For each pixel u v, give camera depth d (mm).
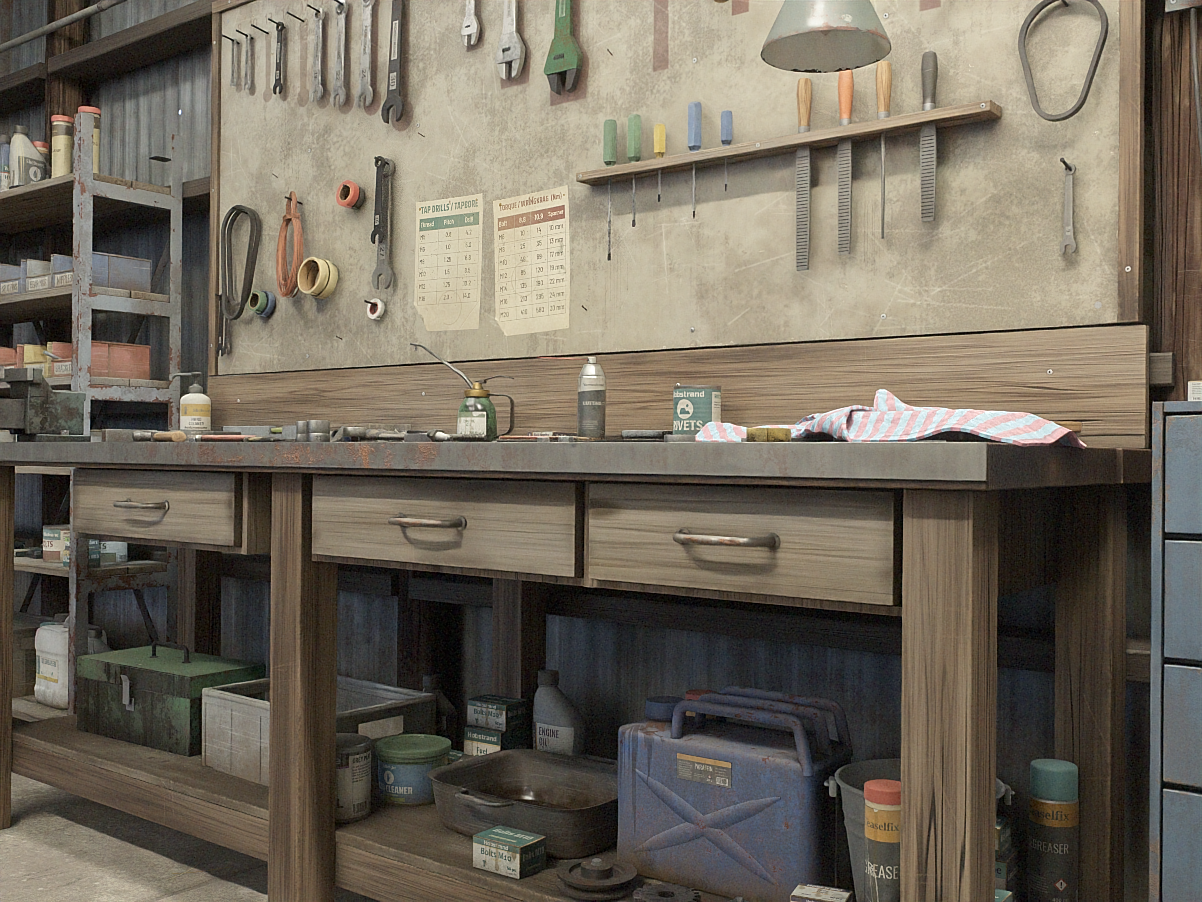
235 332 3165
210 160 3538
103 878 2402
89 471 2384
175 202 3333
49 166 3692
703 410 2119
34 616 3773
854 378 2064
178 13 3379
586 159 2438
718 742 1769
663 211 2319
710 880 1747
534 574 1680
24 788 3037
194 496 2162
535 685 2437
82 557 3123
